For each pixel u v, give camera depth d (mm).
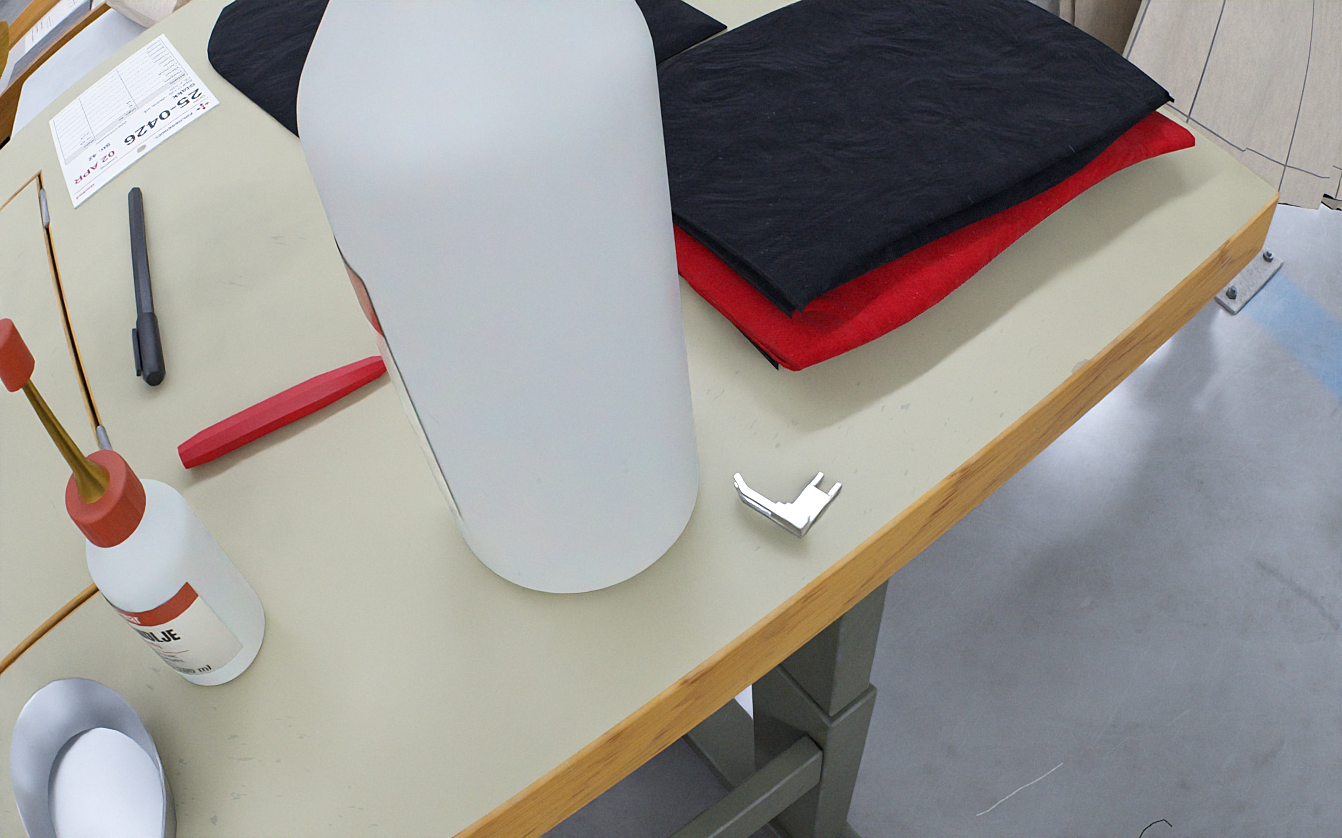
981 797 1044
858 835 980
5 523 364
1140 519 1225
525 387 251
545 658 324
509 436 266
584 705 315
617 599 335
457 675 322
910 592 1193
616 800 1071
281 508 362
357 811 296
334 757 306
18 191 514
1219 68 727
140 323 409
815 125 408
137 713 291
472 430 266
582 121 204
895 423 368
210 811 294
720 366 387
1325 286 1437
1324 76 794
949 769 1066
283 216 456
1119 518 1228
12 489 375
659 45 508
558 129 201
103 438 385
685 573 339
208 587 294
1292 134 823
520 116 197
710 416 375
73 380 409
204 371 404
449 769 304
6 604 340
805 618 348
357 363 388
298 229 450
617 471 290
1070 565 1197
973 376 378
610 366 258
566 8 198
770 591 334
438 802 297
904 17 453
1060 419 394
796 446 365
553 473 280
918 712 1108
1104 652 1128
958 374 379
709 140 406
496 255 217
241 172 481
